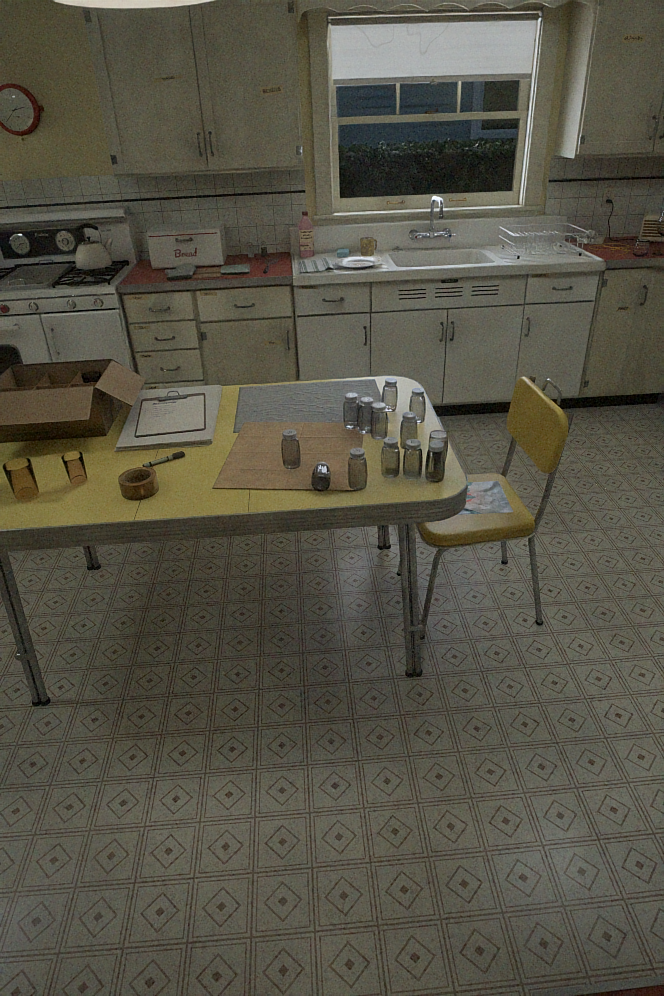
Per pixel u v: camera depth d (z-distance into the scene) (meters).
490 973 1.409
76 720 2.047
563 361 3.677
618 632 2.297
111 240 3.526
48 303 3.242
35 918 1.537
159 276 3.392
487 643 2.276
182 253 3.488
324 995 1.385
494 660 2.206
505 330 3.552
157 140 3.205
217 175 3.580
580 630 2.313
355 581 2.596
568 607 2.419
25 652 1.998
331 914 1.528
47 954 1.469
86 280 3.322
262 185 3.625
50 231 3.580
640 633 2.288
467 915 1.514
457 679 2.140
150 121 3.158
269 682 2.158
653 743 1.898
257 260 3.646
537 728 1.961
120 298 3.328
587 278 3.428
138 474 1.799
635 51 3.142
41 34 3.178
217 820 1.743
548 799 1.760
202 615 2.454
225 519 1.668
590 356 3.672
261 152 3.270
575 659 2.195
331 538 2.856
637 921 1.486
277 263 3.558
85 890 1.592
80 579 2.667
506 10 3.269
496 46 3.361
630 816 1.708
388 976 1.412
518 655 2.221
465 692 2.092
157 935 1.499
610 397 3.917
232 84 3.101
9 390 2.113
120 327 3.330
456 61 3.386
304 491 1.750
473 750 1.904
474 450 3.514
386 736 1.958
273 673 2.192
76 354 3.387
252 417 2.173
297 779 1.843
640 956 1.423
